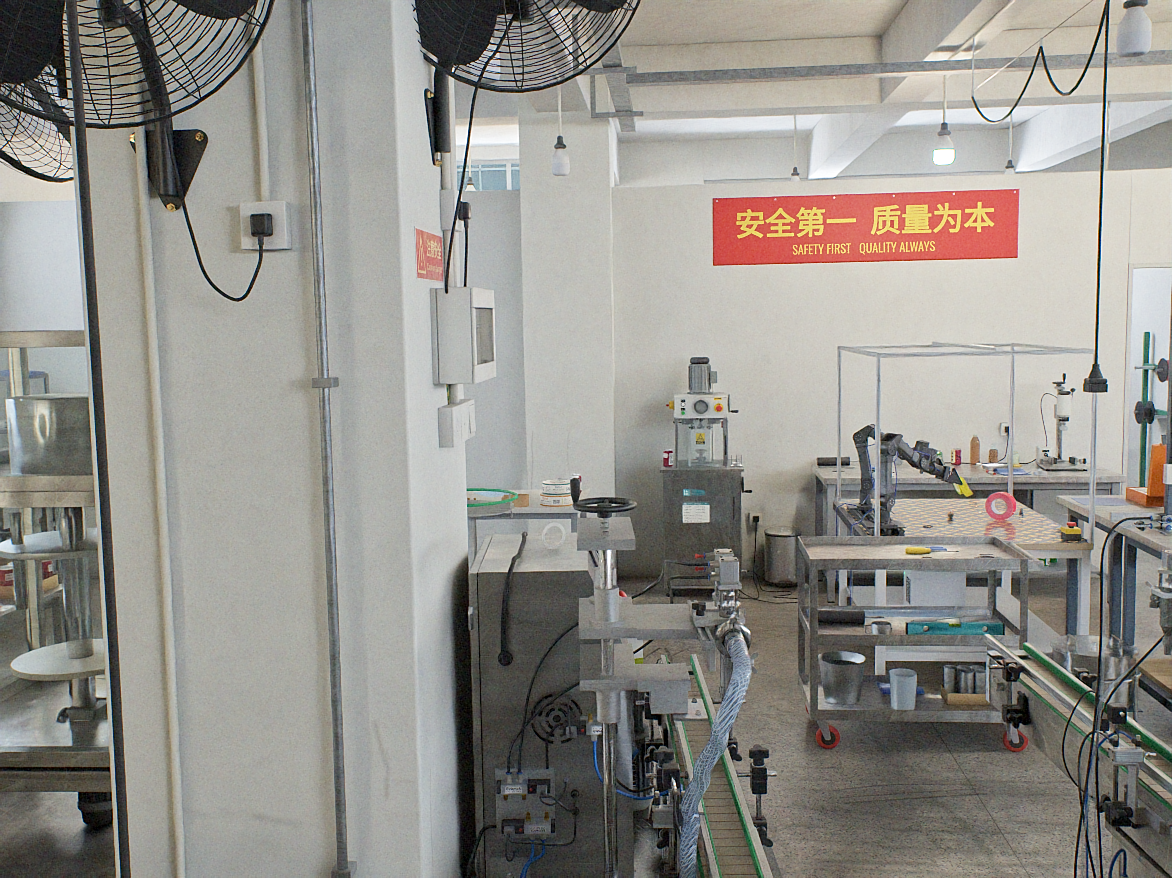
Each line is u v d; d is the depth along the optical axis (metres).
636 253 7.923
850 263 7.818
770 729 5.131
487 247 7.998
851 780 4.562
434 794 2.399
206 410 2.224
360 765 2.273
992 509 6.005
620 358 8.005
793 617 7.009
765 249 7.849
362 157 2.151
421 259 2.318
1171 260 7.658
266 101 2.154
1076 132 9.798
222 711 2.284
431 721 2.376
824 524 8.012
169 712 2.272
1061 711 3.238
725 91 7.690
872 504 6.303
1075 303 7.732
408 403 2.199
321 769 2.280
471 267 8.021
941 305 7.800
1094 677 3.427
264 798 2.295
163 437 2.224
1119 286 7.699
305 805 2.290
